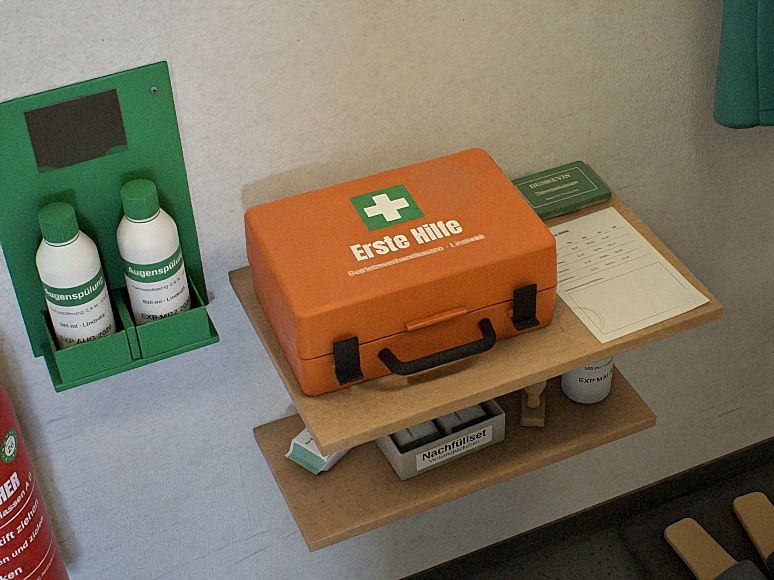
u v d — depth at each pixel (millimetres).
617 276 1603
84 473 1751
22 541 1540
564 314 1557
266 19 1454
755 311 2131
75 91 1406
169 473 1815
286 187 1603
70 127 1427
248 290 1614
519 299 1476
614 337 1523
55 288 1468
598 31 1653
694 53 1740
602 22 1647
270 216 1517
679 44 1720
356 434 1429
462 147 1677
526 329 1529
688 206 1915
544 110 1695
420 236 1478
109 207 1511
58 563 1639
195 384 1736
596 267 1618
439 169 1571
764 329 2171
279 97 1522
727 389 2231
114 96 1427
